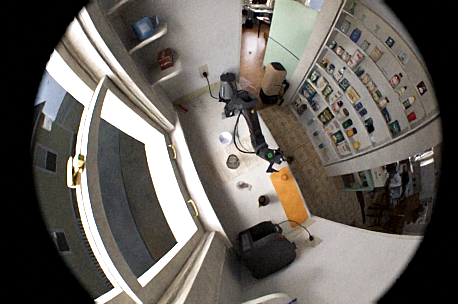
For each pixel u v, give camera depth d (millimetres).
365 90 626
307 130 1861
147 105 426
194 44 544
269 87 1638
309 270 282
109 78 198
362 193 1574
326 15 455
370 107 707
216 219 553
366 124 789
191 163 633
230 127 922
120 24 144
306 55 1096
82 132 120
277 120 1974
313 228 586
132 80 282
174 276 164
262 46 2701
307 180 1695
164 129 628
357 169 1036
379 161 671
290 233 686
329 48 758
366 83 607
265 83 1677
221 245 473
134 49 249
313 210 1553
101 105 169
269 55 1907
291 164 1767
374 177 873
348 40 523
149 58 463
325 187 1655
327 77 1118
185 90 872
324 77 1139
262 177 821
